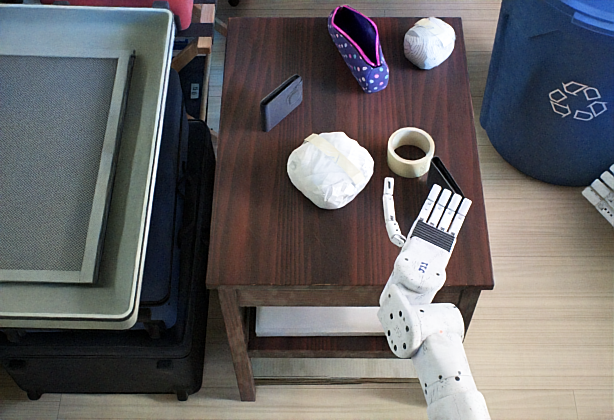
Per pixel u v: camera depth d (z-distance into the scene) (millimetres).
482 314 2261
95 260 1585
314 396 2141
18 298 1558
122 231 1643
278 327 1879
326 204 1639
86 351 1915
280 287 1583
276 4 2908
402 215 1655
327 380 2146
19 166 1692
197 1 2212
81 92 1831
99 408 2128
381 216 1654
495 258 2355
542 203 2453
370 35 1818
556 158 2366
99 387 2100
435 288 1320
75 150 1746
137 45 1911
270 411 2120
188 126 2191
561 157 2355
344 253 1609
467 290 1615
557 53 2060
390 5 2901
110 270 1595
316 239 1627
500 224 2415
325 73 1858
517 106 2313
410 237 1456
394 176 1706
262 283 1576
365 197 1679
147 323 1855
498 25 2240
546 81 2155
